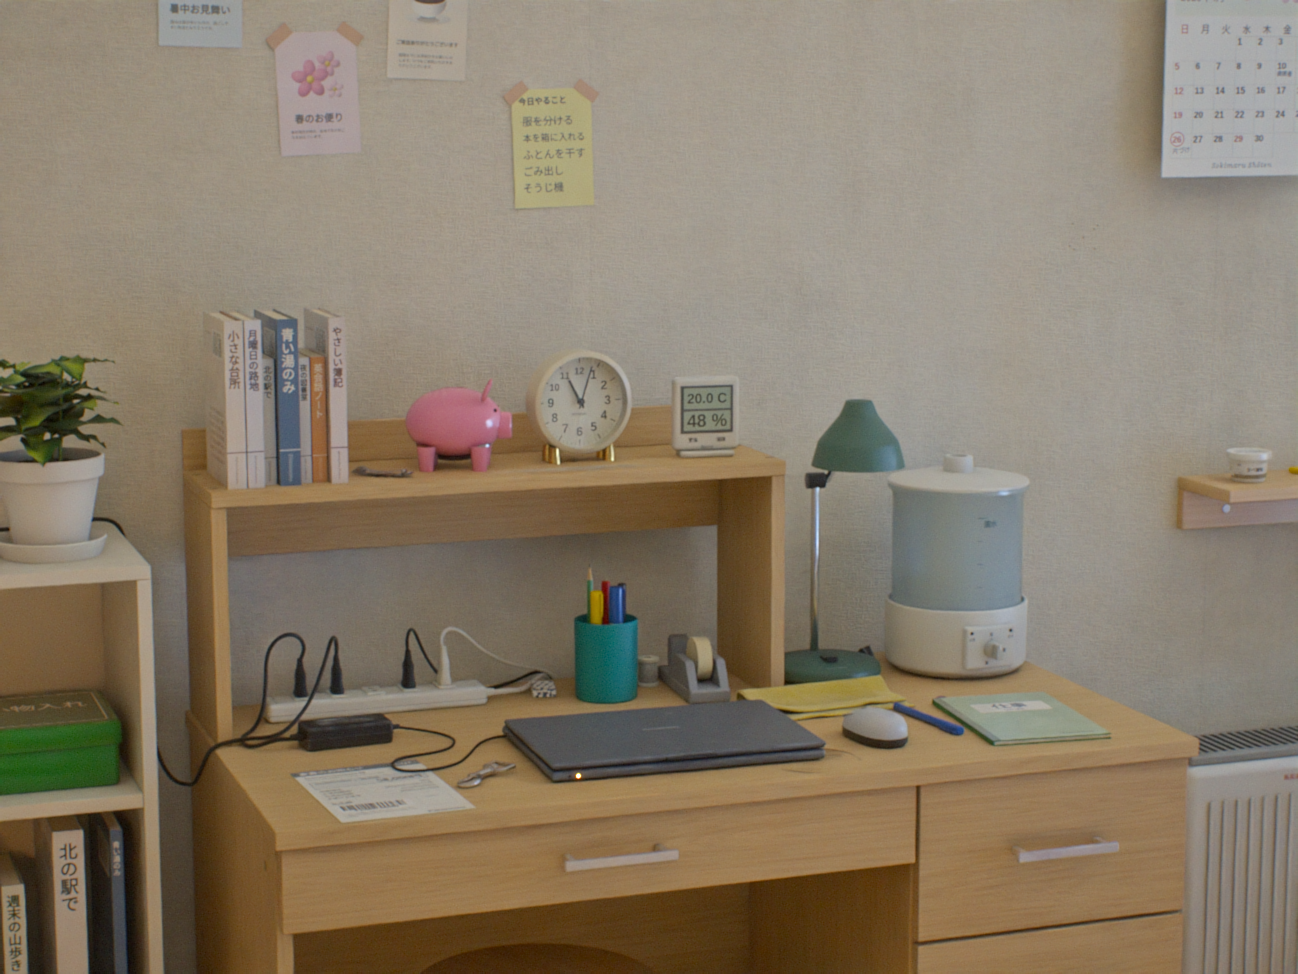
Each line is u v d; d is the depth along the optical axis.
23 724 2.918
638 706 3.221
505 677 3.373
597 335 3.345
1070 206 3.546
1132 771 3.052
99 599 3.146
